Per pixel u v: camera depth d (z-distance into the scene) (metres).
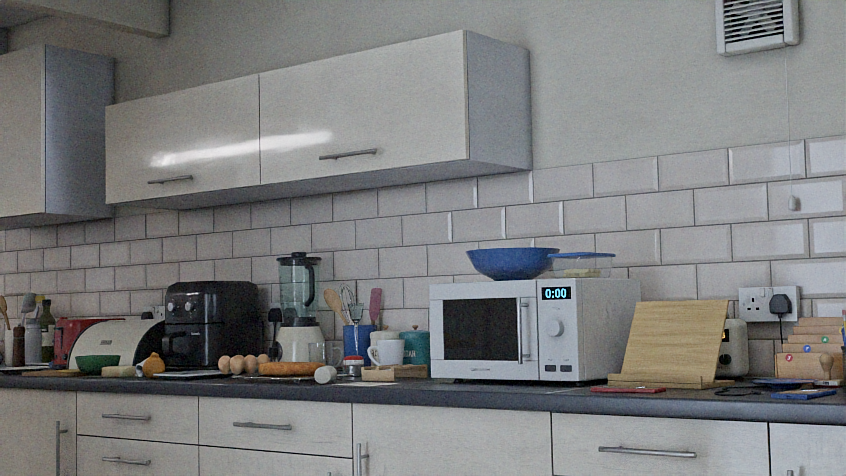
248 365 3.316
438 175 3.309
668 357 2.628
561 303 2.670
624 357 2.719
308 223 3.782
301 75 3.362
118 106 3.918
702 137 2.912
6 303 4.907
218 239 4.058
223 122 3.572
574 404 2.414
